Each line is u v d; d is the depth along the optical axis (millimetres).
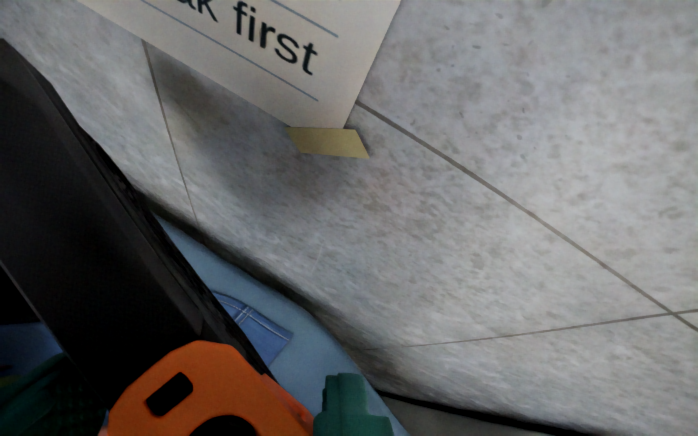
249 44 151
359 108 156
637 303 170
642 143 105
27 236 84
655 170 109
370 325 462
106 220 90
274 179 251
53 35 232
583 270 170
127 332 86
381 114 153
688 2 73
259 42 148
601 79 96
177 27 163
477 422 652
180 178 349
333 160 198
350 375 100
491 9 97
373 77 138
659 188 114
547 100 111
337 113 163
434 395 723
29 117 90
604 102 101
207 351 86
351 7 115
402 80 133
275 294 470
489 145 138
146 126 285
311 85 156
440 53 116
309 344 457
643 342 196
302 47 140
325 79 149
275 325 451
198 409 82
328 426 77
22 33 254
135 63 211
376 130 163
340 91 151
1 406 70
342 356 463
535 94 111
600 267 162
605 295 178
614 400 294
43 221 86
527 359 307
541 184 141
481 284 233
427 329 365
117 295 87
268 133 206
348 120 166
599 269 164
